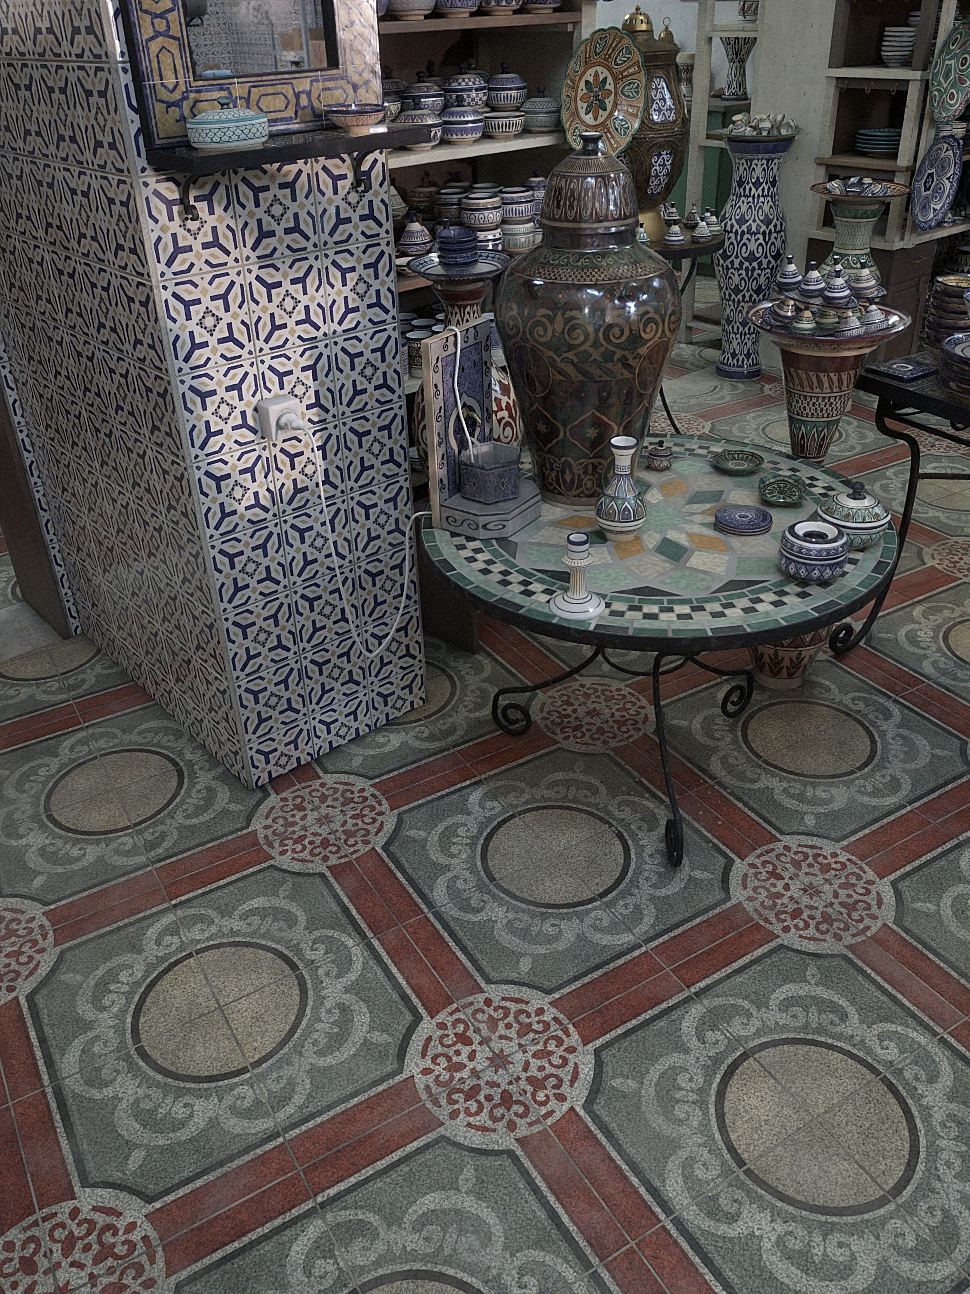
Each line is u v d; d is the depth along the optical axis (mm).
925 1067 1576
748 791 2128
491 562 1775
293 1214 1417
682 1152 1475
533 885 1926
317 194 1760
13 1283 1350
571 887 1918
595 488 1910
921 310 4137
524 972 1756
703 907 1866
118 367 1876
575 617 1600
